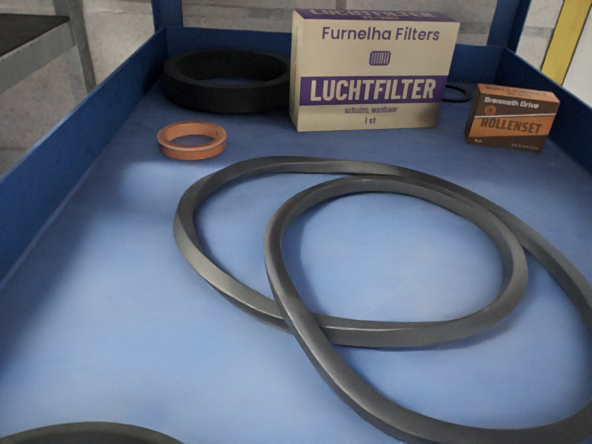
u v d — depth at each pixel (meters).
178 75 0.478
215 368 0.223
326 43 0.413
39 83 0.662
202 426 0.198
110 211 0.325
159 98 0.508
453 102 0.553
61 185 0.327
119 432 0.167
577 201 0.377
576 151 0.438
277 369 0.225
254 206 0.342
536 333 0.254
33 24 0.554
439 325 0.236
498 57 0.603
